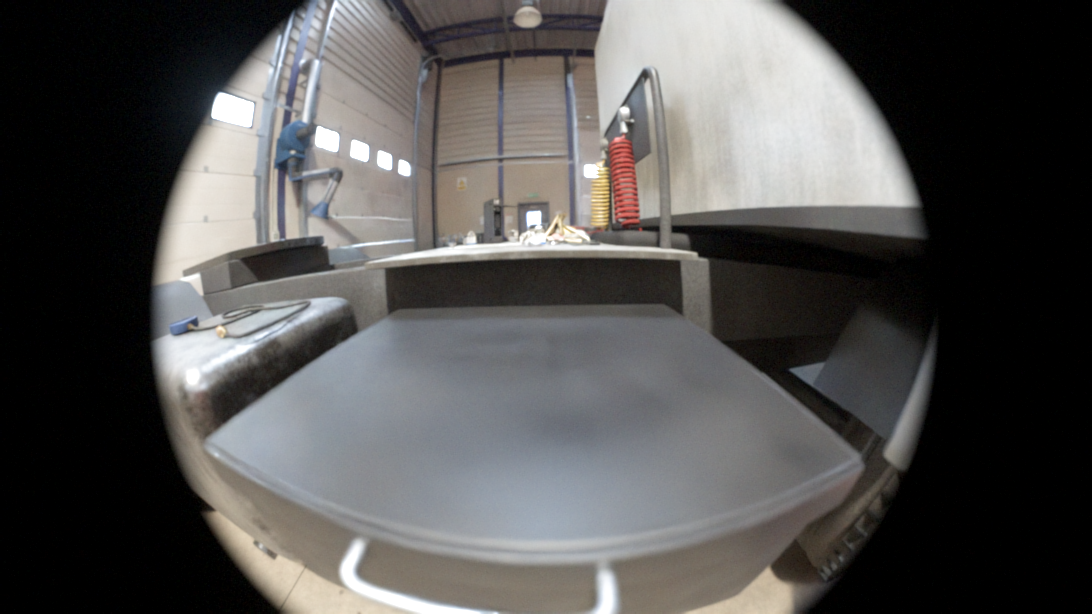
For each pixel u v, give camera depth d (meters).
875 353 0.319
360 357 0.421
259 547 0.355
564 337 0.506
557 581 0.137
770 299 0.777
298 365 0.456
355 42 2.980
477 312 0.684
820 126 0.238
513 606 0.187
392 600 0.101
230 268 0.784
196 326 0.384
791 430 0.203
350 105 3.550
